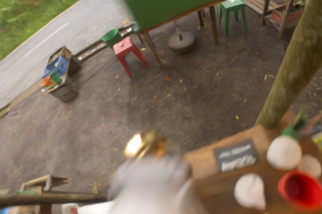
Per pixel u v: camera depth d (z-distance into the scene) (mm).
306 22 205
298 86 310
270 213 428
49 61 2571
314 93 1311
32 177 2096
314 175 423
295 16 1541
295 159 410
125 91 2199
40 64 4015
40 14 7274
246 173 518
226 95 1659
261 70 1644
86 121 2203
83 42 3428
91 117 2202
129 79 2287
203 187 548
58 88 2371
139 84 2168
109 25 3346
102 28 3410
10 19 7723
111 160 1762
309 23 200
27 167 2249
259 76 1620
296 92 331
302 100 1331
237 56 1842
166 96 1919
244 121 1465
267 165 503
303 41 226
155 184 122
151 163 193
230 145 577
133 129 1859
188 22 2491
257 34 1899
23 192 902
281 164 423
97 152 1881
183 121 1692
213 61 1929
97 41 3165
